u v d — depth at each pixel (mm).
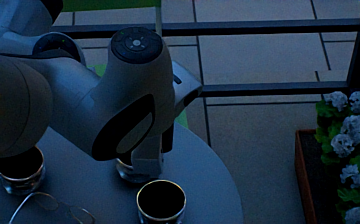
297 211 2460
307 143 2472
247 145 2636
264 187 2521
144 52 1067
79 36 2392
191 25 2403
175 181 1587
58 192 1564
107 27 2392
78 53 1226
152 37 1086
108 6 2133
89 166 1609
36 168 1531
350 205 2097
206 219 1526
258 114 2730
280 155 2610
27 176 1518
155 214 1464
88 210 1537
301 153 2420
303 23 2417
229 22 2415
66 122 1081
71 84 1086
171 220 1474
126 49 1069
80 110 1069
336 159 2299
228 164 2581
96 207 1542
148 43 1079
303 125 2700
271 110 2744
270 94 2611
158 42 1084
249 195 2499
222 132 2673
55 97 1086
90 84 1088
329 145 2269
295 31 2424
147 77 1075
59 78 1092
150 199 1486
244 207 2467
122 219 1524
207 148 1645
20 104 835
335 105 2337
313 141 2479
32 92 859
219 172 1604
